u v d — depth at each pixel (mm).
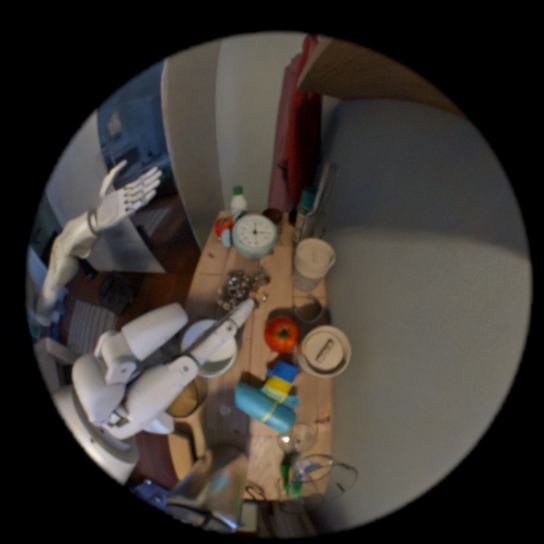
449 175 50
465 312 56
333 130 271
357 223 235
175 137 338
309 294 367
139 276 1146
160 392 60
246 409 200
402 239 135
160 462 358
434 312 90
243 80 309
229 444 187
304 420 228
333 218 342
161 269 1064
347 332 256
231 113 535
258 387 257
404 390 102
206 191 804
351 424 170
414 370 99
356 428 153
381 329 167
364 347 197
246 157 849
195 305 326
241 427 211
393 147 108
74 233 97
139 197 197
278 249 428
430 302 96
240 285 353
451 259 72
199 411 215
